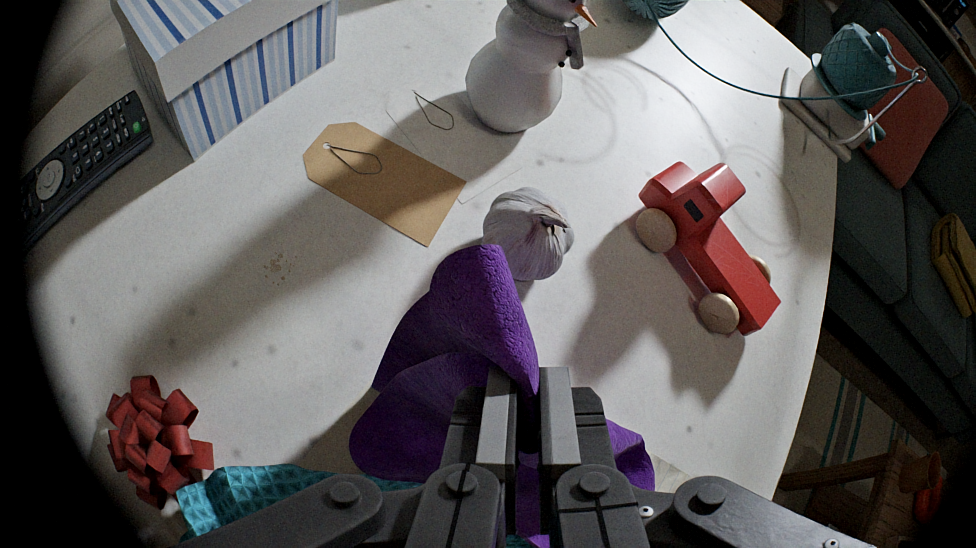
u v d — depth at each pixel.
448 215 0.271
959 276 0.996
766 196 0.377
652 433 0.241
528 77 0.272
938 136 1.173
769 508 0.053
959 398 1.061
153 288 0.187
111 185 0.199
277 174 0.247
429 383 0.147
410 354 0.181
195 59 0.180
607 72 0.384
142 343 0.171
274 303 0.212
